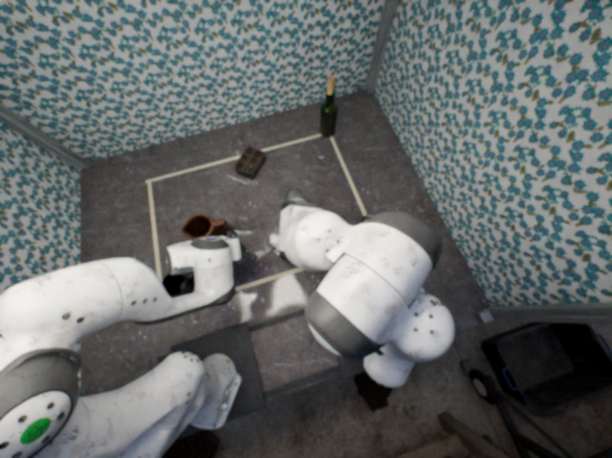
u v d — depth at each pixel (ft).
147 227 3.530
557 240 2.080
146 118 3.562
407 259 0.958
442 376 5.396
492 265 2.860
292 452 4.990
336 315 0.921
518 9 1.854
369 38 3.506
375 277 0.938
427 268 1.002
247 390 2.748
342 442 5.031
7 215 2.659
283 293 3.183
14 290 0.998
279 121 4.140
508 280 2.701
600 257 1.822
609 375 4.797
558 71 1.734
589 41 1.540
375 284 0.930
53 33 2.436
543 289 2.335
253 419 5.191
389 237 1.004
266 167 3.836
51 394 0.896
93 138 3.590
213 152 3.950
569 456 3.665
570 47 1.634
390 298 0.929
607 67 1.498
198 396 2.085
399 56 3.351
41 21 2.334
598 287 1.892
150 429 1.599
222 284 2.005
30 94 2.846
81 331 1.116
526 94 1.975
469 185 2.835
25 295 0.988
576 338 5.222
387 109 4.045
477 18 2.173
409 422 5.125
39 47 2.498
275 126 4.105
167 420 1.638
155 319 1.502
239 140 4.021
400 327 1.043
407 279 0.949
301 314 3.030
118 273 1.266
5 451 0.790
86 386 2.865
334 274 1.032
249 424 5.162
